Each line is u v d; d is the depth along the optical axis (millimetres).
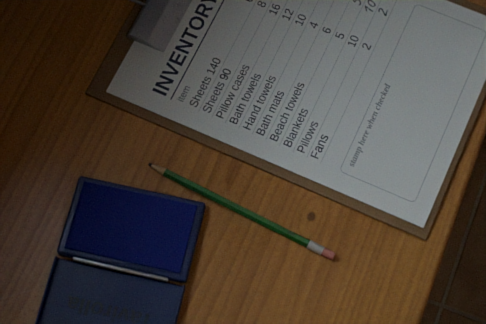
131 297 868
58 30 963
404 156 912
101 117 931
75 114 932
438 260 883
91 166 914
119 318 861
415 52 948
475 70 942
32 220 897
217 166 914
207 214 898
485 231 1826
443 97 932
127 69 943
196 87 936
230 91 935
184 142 922
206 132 920
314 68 943
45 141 923
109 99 934
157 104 930
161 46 949
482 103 932
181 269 869
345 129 921
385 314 866
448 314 1773
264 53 948
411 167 908
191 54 948
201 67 943
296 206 900
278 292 873
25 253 886
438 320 1772
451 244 1818
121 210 885
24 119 931
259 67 943
